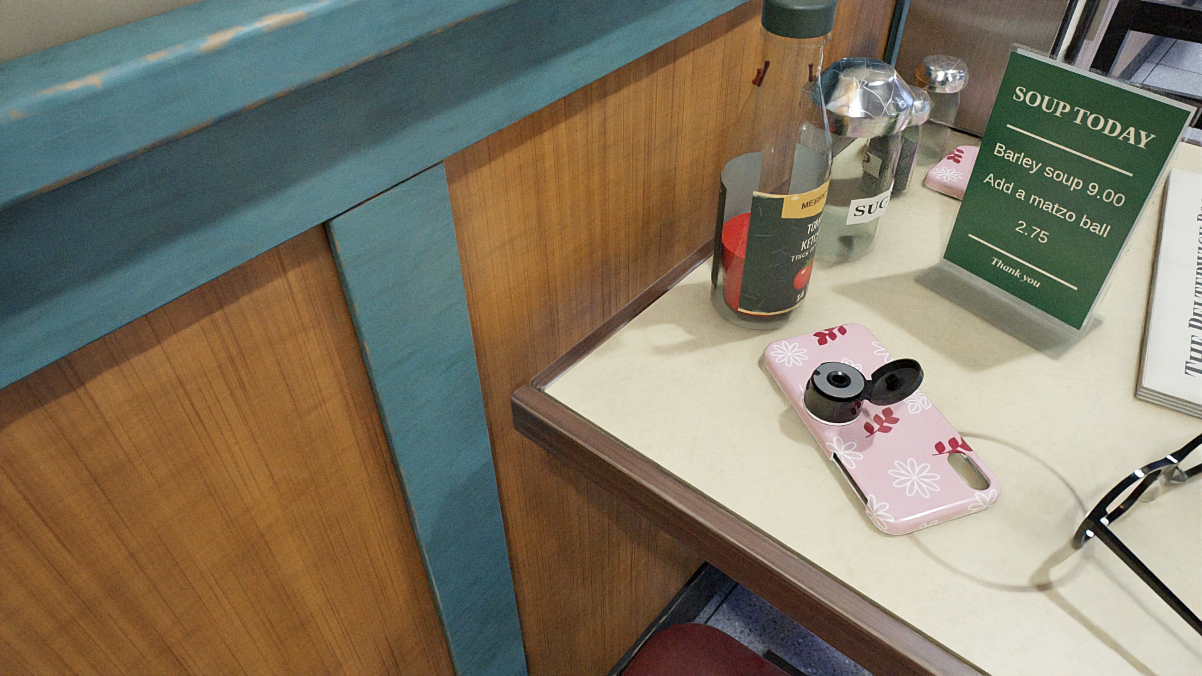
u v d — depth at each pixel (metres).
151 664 0.415
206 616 0.430
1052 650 0.368
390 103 0.367
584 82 0.465
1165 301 0.534
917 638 0.373
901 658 0.370
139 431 0.351
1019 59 0.471
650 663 0.656
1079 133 0.462
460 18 0.351
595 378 0.502
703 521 0.424
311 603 0.494
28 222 0.273
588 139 0.506
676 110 0.569
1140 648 0.368
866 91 0.506
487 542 0.612
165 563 0.393
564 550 0.746
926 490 0.423
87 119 0.255
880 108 0.506
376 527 0.511
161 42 0.271
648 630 1.048
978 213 0.536
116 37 0.275
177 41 0.272
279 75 0.298
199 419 0.372
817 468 0.447
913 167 0.683
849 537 0.414
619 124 0.524
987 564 0.401
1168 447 0.454
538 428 0.490
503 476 0.604
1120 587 0.390
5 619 0.340
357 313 0.409
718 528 0.420
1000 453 0.453
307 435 0.429
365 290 0.406
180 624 0.418
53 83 0.249
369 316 0.416
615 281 0.607
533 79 0.431
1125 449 0.454
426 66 0.373
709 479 0.443
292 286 0.380
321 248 0.383
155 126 0.272
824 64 0.724
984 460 0.449
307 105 0.335
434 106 0.387
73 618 0.366
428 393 0.480
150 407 0.350
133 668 0.406
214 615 0.434
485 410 0.548
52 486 0.331
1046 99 0.469
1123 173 0.452
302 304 0.389
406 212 0.404
